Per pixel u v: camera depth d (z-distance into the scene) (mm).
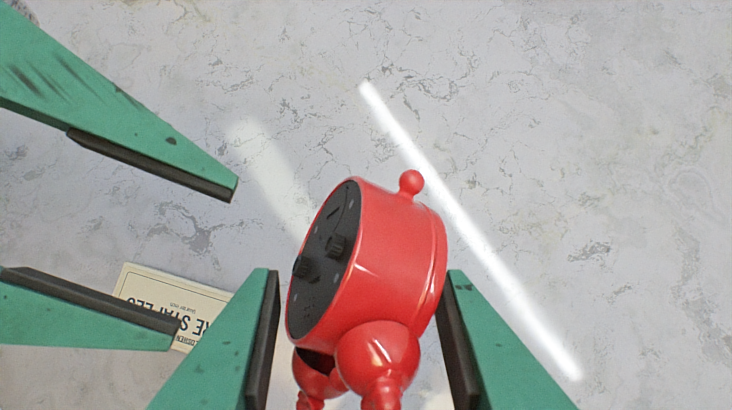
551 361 344
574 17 392
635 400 337
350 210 107
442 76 387
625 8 391
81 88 93
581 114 376
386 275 96
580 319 348
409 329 95
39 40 92
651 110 374
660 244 355
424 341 351
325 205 125
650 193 363
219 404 75
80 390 355
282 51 398
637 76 380
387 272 96
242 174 380
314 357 125
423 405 343
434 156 376
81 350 360
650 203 361
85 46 407
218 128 388
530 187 368
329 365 117
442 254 103
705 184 362
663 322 345
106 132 94
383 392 87
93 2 415
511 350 87
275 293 103
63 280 101
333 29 399
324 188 375
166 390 77
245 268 366
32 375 359
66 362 359
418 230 103
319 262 112
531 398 77
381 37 396
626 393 338
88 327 92
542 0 396
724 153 366
